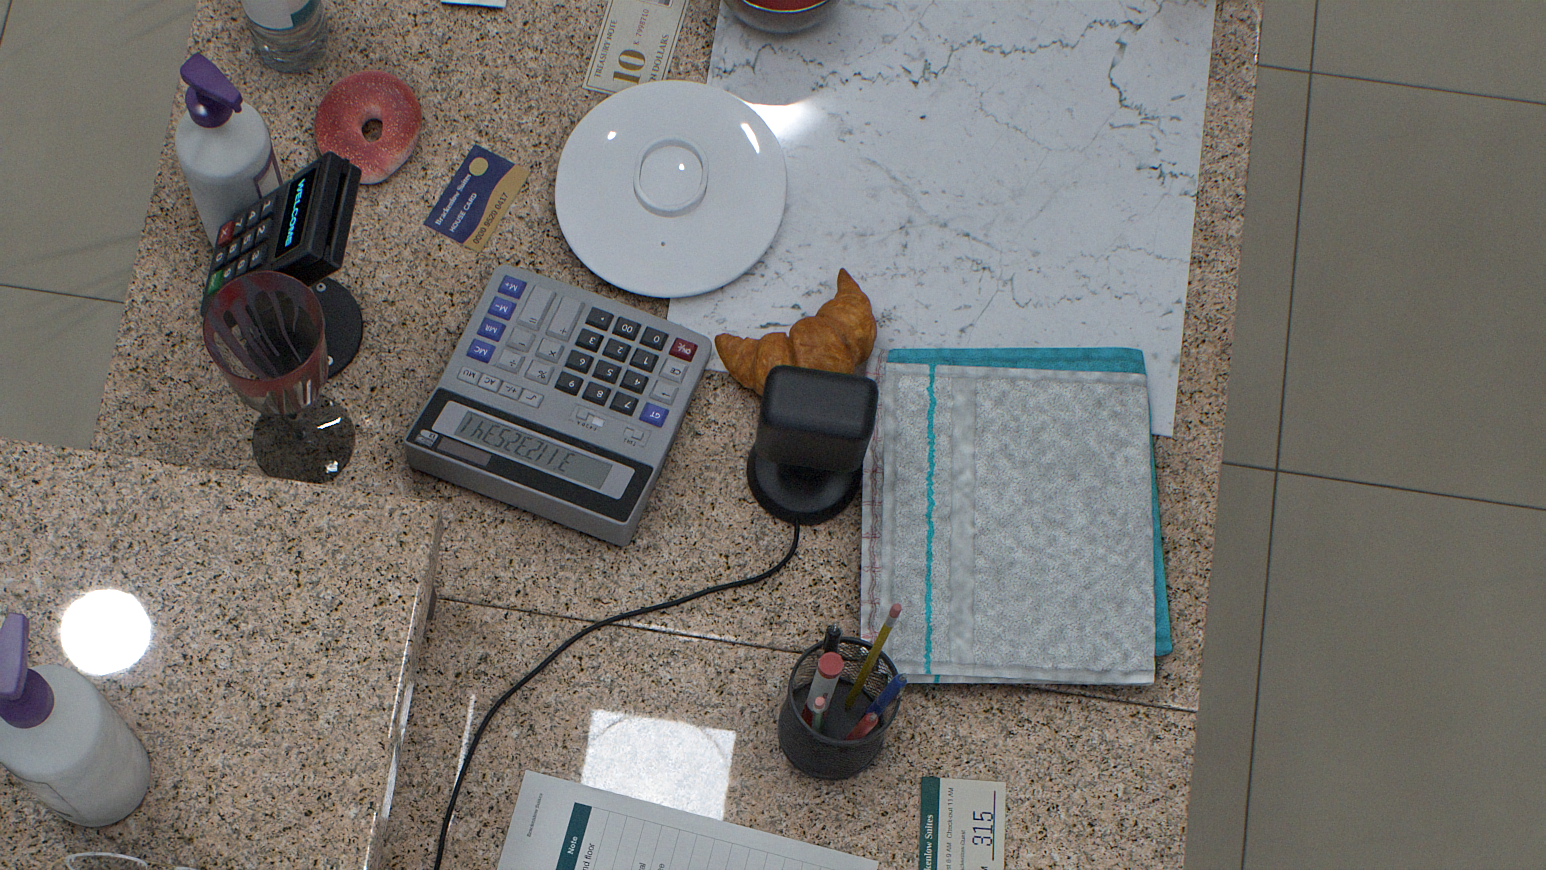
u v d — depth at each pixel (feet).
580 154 5.097
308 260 4.415
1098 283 5.052
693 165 5.042
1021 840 4.710
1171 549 4.885
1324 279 8.324
